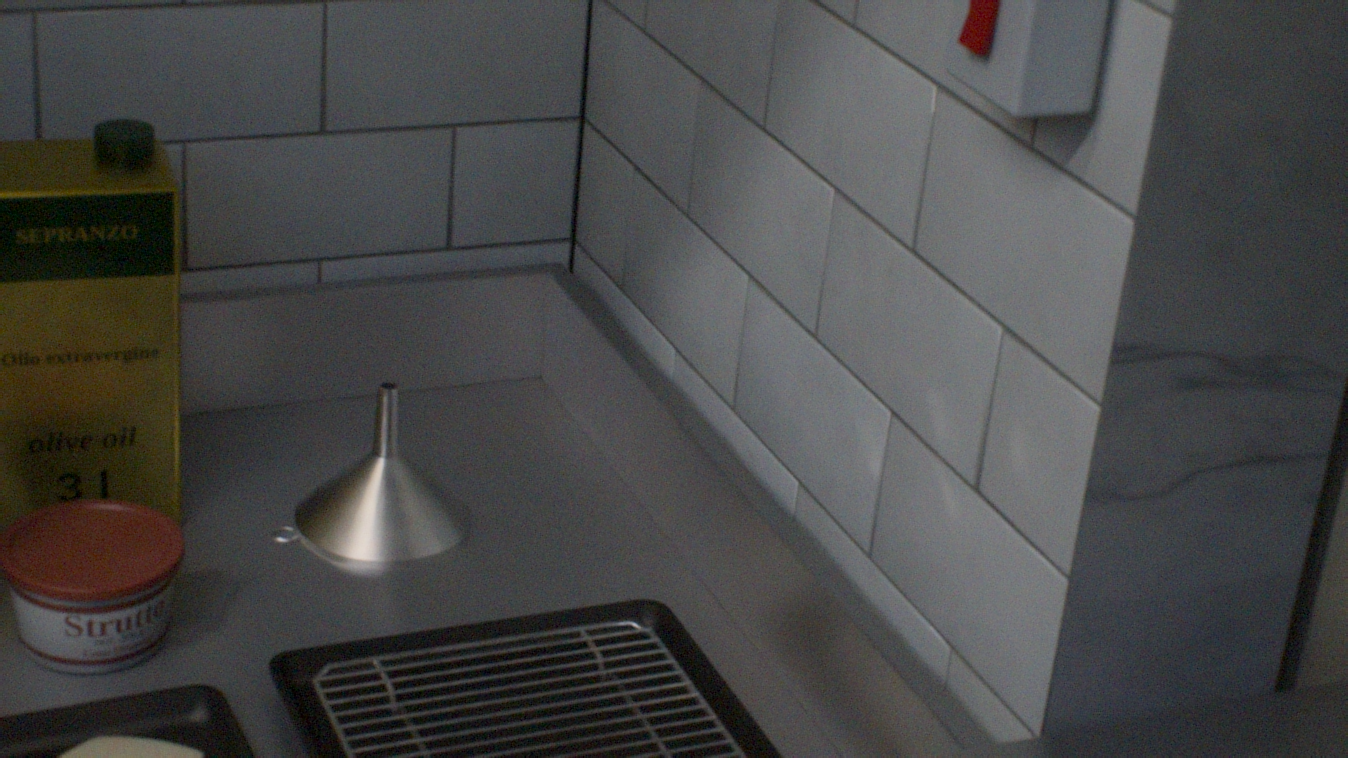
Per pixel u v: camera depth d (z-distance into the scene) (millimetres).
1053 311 1183
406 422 1726
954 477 1295
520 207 1777
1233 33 1081
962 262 1263
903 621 1366
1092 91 1115
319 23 1650
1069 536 1190
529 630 1458
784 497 1500
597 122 1739
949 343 1284
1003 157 1213
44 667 1399
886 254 1341
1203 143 1102
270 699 1389
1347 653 1326
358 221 1729
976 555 1280
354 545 1535
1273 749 1231
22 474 1496
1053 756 1208
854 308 1384
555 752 1363
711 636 1494
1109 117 1121
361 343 1737
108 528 1426
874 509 1388
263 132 1669
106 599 1362
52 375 1473
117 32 1596
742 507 1482
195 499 1596
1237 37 1083
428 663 1400
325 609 1484
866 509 1396
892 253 1334
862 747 1358
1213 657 1259
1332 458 1272
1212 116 1097
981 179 1236
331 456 1668
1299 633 1313
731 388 1560
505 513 1615
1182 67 1078
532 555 1567
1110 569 1200
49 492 1507
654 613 1486
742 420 1553
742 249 1523
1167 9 1070
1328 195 1148
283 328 1706
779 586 1443
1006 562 1251
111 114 1619
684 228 1607
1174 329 1146
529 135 1754
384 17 1667
